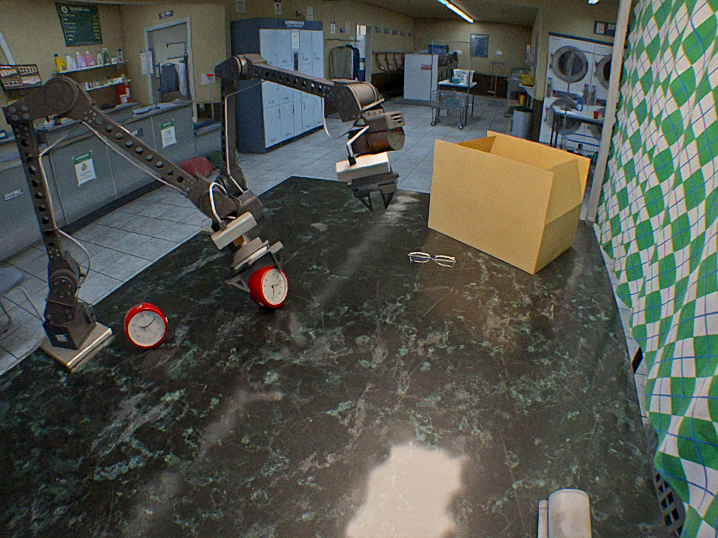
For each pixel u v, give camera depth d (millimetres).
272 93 5310
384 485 553
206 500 514
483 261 1139
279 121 5645
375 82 10280
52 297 699
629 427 605
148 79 5502
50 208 659
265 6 5303
